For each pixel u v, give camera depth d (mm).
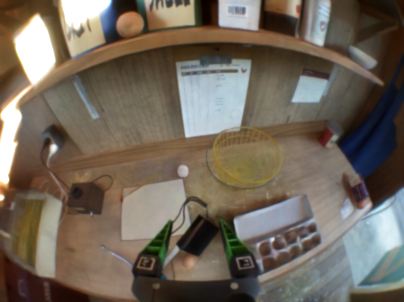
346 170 521
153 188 523
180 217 452
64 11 91
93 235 389
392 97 326
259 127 607
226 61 345
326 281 665
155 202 487
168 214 458
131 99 410
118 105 413
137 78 364
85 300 546
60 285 417
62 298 346
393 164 398
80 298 512
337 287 565
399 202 798
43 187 495
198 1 165
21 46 78
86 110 388
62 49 217
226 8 156
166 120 502
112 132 486
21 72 178
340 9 190
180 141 573
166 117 493
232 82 404
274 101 517
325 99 540
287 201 432
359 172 651
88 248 352
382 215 850
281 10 180
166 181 542
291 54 366
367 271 492
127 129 493
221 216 453
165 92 420
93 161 556
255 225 415
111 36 177
